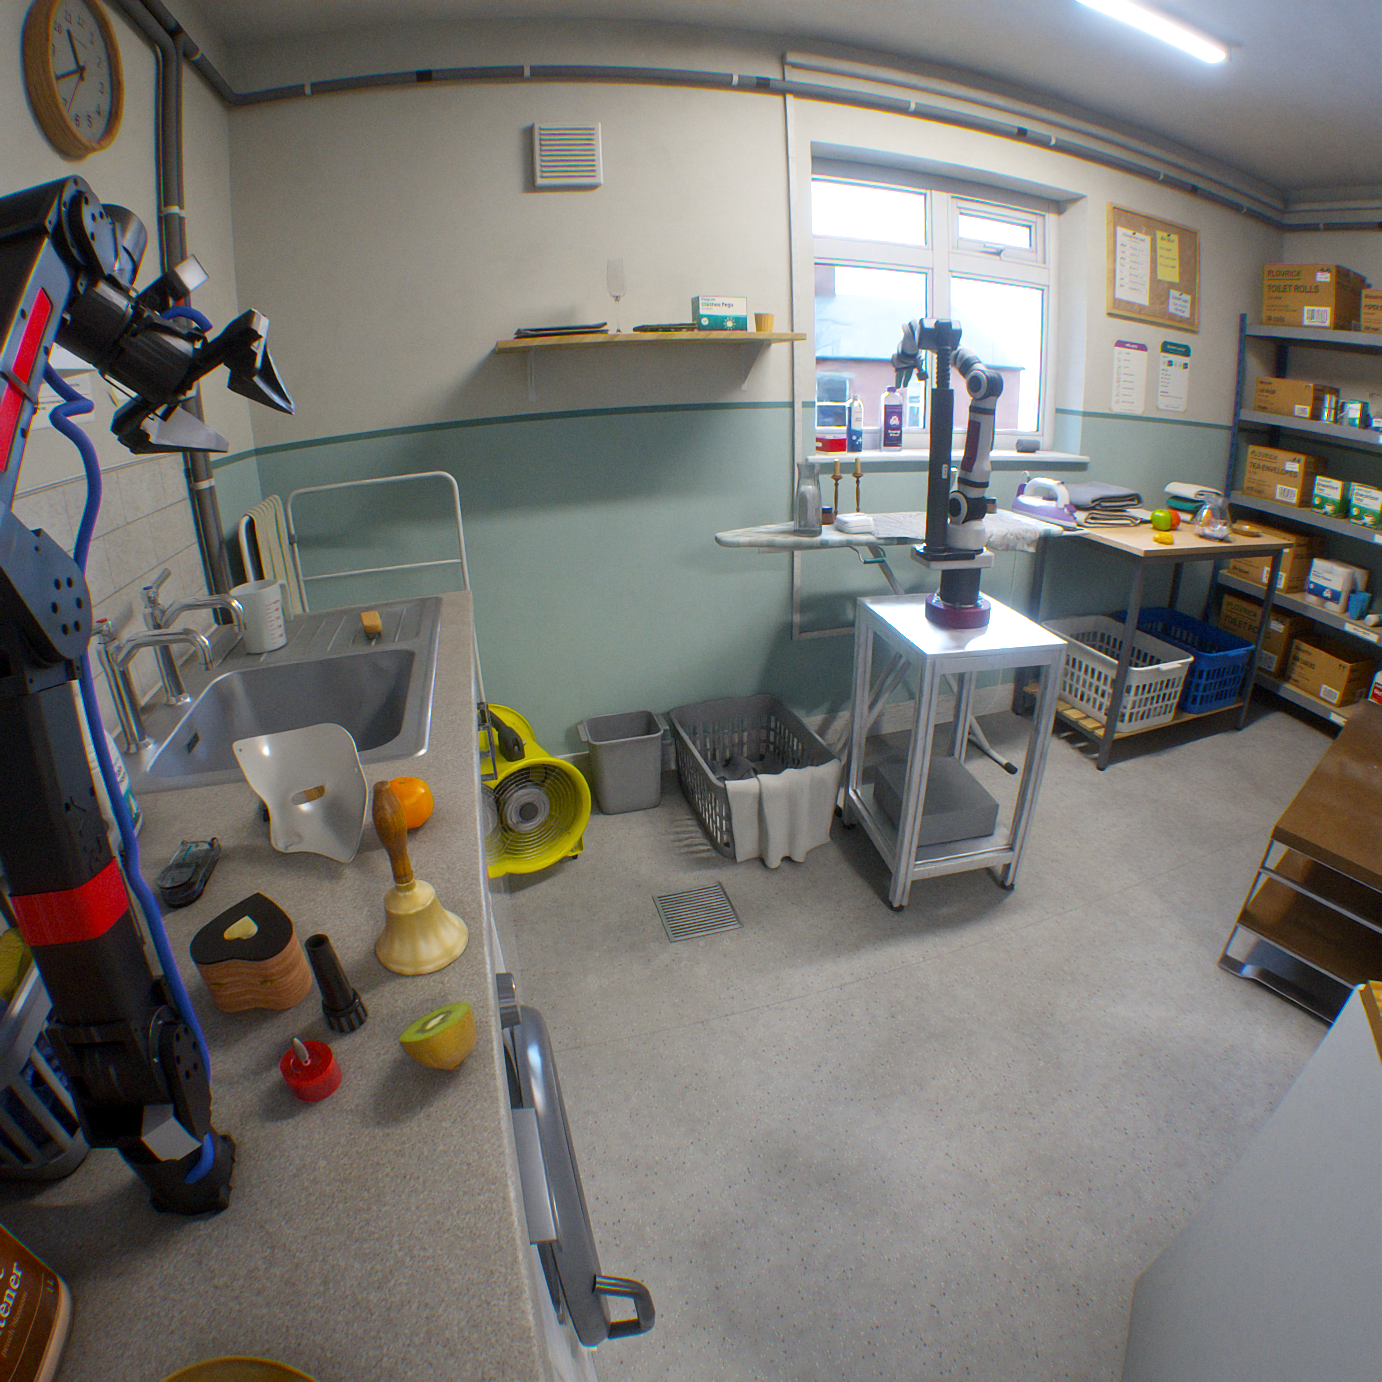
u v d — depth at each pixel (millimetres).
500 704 2404
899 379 1891
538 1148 540
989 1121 1257
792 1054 1475
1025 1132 1218
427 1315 303
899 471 2449
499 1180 389
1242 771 2368
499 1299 316
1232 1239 634
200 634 911
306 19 1375
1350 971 1225
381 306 1847
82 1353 233
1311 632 2784
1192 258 2388
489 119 1707
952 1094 1332
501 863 1607
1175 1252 781
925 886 1973
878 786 2110
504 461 2114
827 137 1941
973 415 1568
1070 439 2643
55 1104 362
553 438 2125
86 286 351
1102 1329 815
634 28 1679
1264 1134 675
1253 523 2828
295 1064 441
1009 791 2394
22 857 290
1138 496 2412
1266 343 2658
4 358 258
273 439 1905
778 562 2465
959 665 1609
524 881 2079
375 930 607
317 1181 376
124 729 912
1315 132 1648
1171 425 2680
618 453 2193
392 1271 326
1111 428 2606
